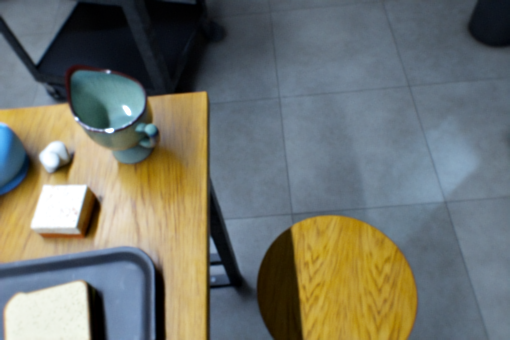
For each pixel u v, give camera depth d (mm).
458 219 1638
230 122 1953
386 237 933
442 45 2096
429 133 1844
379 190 1725
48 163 701
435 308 1481
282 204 1725
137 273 625
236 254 1632
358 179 1757
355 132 1875
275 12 2306
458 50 2072
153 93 1836
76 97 661
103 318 596
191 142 741
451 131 1841
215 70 2124
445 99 1930
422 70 2025
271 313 870
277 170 1807
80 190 665
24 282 631
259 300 885
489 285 1506
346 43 2151
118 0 1430
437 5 2241
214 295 1560
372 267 904
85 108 685
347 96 1980
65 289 587
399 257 908
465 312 1467
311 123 1917
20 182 725
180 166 718
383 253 916
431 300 1495
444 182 1721
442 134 1837
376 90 1985
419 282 1529
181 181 703
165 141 746
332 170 1787
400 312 853
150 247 648
